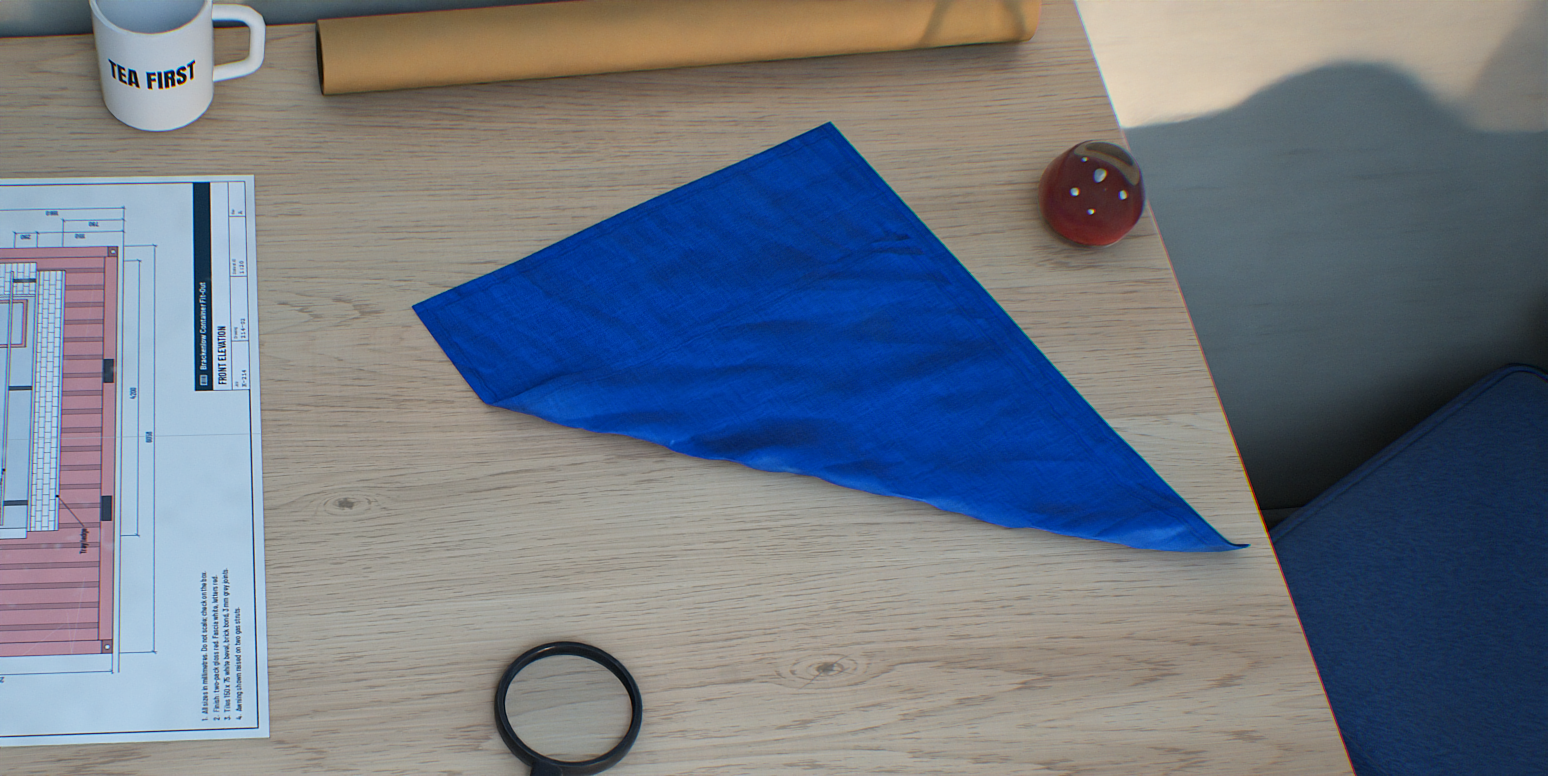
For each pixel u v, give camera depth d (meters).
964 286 1.542
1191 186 1.939
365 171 1.570
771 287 1.533
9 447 1.433
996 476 1.458
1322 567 1.922
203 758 1.327
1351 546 1.932
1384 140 1.918
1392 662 1.873
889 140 1.610
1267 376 2.193
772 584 1.410
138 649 1.362
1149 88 1.829
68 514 1.409
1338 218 2.000
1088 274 1.555
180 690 1.348
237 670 1.358
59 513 1.409
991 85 1.643
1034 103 1.636
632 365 1.490
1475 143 1.936
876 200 1.578
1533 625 1.903
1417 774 1.818
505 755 1.338
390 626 1.380
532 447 1.455
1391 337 2.163
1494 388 2.042
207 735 1.334
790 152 1.597
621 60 1.601
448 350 1.491
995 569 1.425
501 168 1.578
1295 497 2.388
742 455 1.450
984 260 1.556
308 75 1.614
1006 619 1.406
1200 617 1.414
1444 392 2.254
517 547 1.415
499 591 1.397
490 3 1.667
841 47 1.624
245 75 1.582
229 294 1.506
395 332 1.498
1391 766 1.828
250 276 1.515
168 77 1.533
